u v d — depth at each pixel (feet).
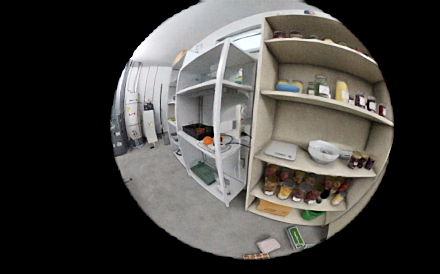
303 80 1.789
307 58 1.342
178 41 2.532
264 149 1.855
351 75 1.065
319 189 1.283
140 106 4.166
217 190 2.684
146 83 4.073
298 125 2.067
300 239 0.659
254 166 1.763
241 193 3.068
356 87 1.075
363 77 0.785
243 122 2.048
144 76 3.514
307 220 1.348
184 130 2.820
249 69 2.387
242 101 2.691
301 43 0.905
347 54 0.563
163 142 5.801
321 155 1.155
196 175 3.147
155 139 5.412
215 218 1.666
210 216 1.694
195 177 3.058
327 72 1.426
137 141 3.485
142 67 2.773
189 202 1.982
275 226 1.497
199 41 3.361
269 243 0.724
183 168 3.782
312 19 0.515
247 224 1.617
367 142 1.041
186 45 3.334
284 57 1.581
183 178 3.104
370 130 0.975
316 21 0.521
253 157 1.615
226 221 1.640
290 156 1.475
